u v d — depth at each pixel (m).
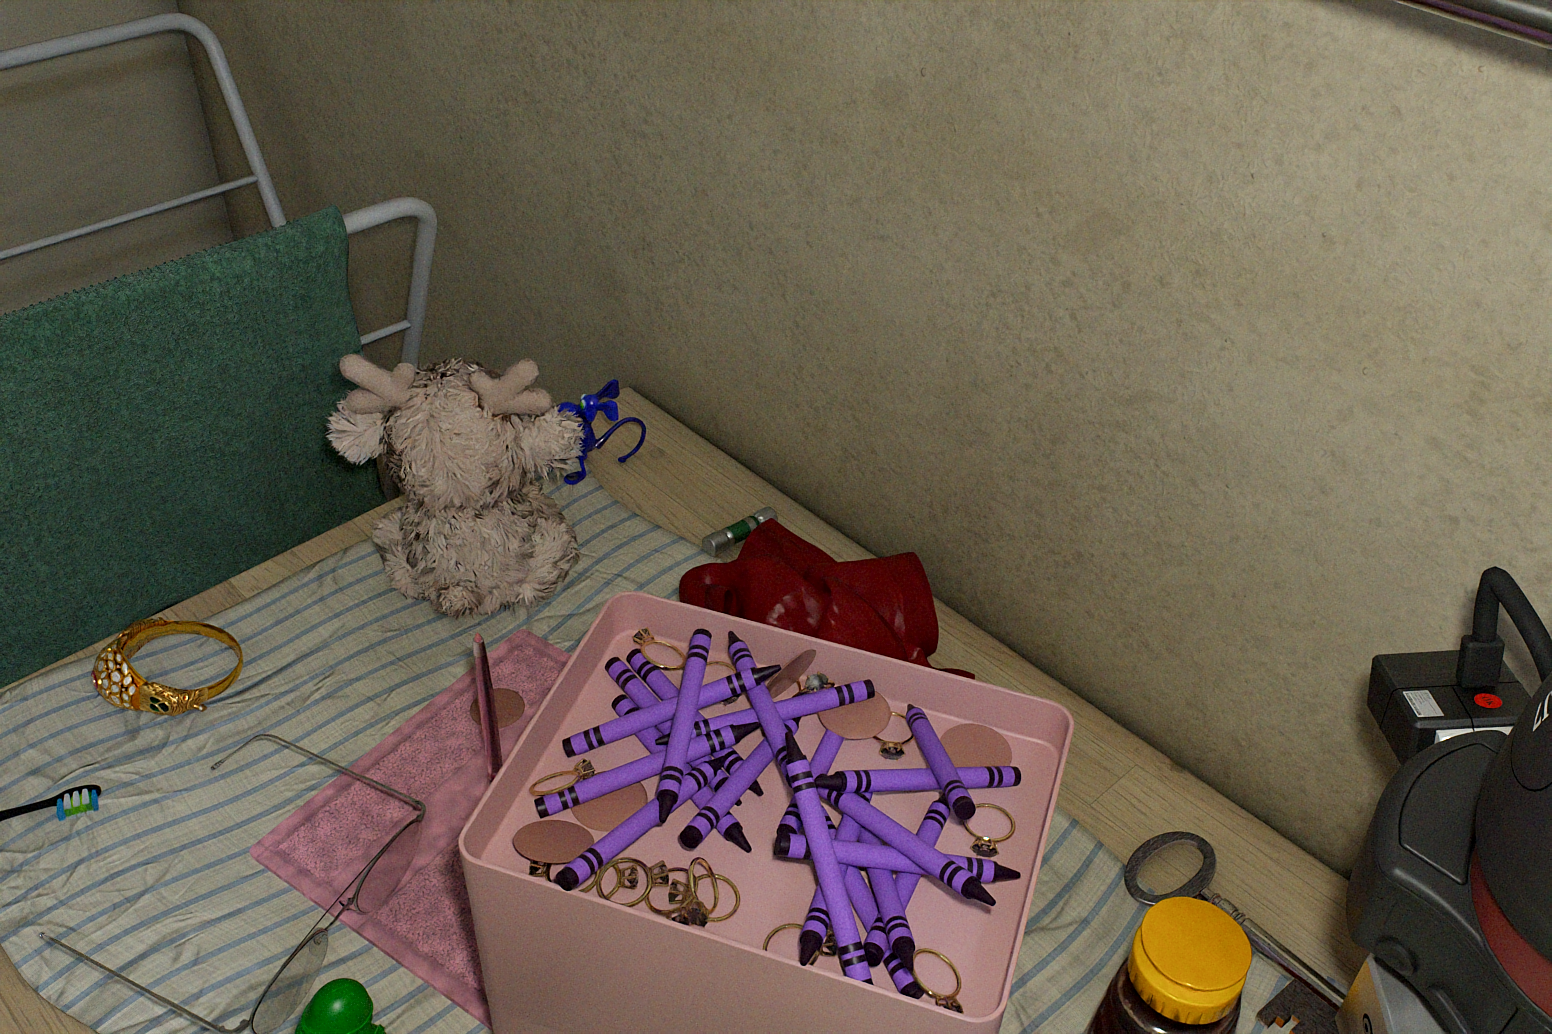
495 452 0.796
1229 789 0.785
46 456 0.910
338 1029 0.505
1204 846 0.745
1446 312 0.577
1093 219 0.686
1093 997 0.687
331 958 0.692
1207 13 0.598
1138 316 0.691
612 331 1.051
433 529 0.831
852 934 0.499
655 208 0.945
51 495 0.924
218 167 1.472
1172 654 0.772
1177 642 0.765
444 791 0.765
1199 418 0.690
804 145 0.812
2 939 0.692
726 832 0.553
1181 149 0.634
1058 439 0.765
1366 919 0.426
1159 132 0.639
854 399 0.877
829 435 0.912
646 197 0.947
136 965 0.687
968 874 0.499
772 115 0.821
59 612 0.967
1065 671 0.842
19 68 1.304
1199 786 0.786
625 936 0.516
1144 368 0.702
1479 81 0.530
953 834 0.563
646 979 0.530
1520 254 0.546
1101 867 0.742
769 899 0.538
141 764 0.779
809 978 0.493
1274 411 0.657
